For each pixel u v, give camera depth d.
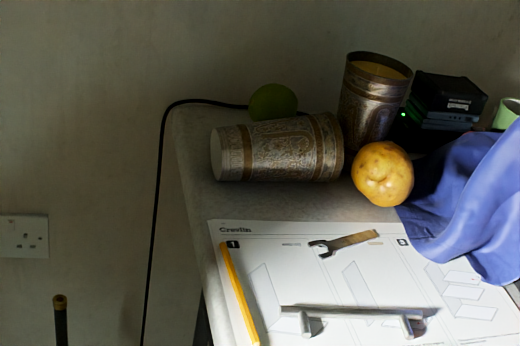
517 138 0.586
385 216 0.678
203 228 0.601
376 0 0.830
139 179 0.923
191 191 0.655
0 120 0.814
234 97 0.876
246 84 0.868
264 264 0.568
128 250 1.000
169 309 1.101
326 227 0.637
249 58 0.844
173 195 0.954
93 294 1.042
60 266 0.990
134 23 0.778
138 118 0.862
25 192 0.892
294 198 0.675
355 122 0.708
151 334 1.132
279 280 0.552
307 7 0.816
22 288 1.001
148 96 0.846
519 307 0.581
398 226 0.663
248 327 0.489
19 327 1.053
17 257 0.949
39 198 0.904
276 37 0.834
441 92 0.777
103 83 0.819
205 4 0.784
